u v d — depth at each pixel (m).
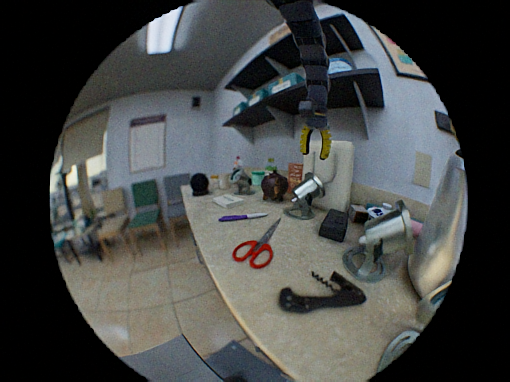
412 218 0.200
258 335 0.080
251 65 0.458
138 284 0.705
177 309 0.636
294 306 0.105
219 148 1.589
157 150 1.409
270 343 0.070
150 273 0.902
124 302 0.430
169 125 1.398
